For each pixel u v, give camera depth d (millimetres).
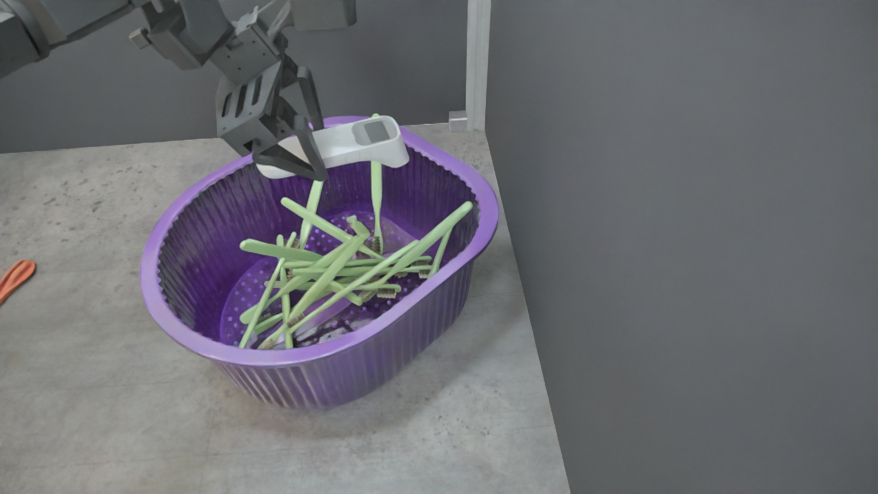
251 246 571
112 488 550
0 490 548
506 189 785
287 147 507
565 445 550
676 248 287
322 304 684
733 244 235
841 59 167
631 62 326
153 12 404
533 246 635
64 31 300
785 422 207
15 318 697
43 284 736
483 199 616
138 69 852
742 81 219
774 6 196
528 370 639
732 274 237
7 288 715
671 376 303
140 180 883
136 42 401
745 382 232
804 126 186
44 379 636
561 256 516
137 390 626
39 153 938
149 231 803
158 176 889
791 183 195
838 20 167
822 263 183
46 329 685
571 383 512
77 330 684
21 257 770
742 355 233
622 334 374
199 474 560
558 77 482
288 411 607
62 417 603
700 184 258
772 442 216
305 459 570
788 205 198
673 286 294
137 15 791
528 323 684
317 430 592
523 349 659
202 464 567
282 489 550
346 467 564
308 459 570
